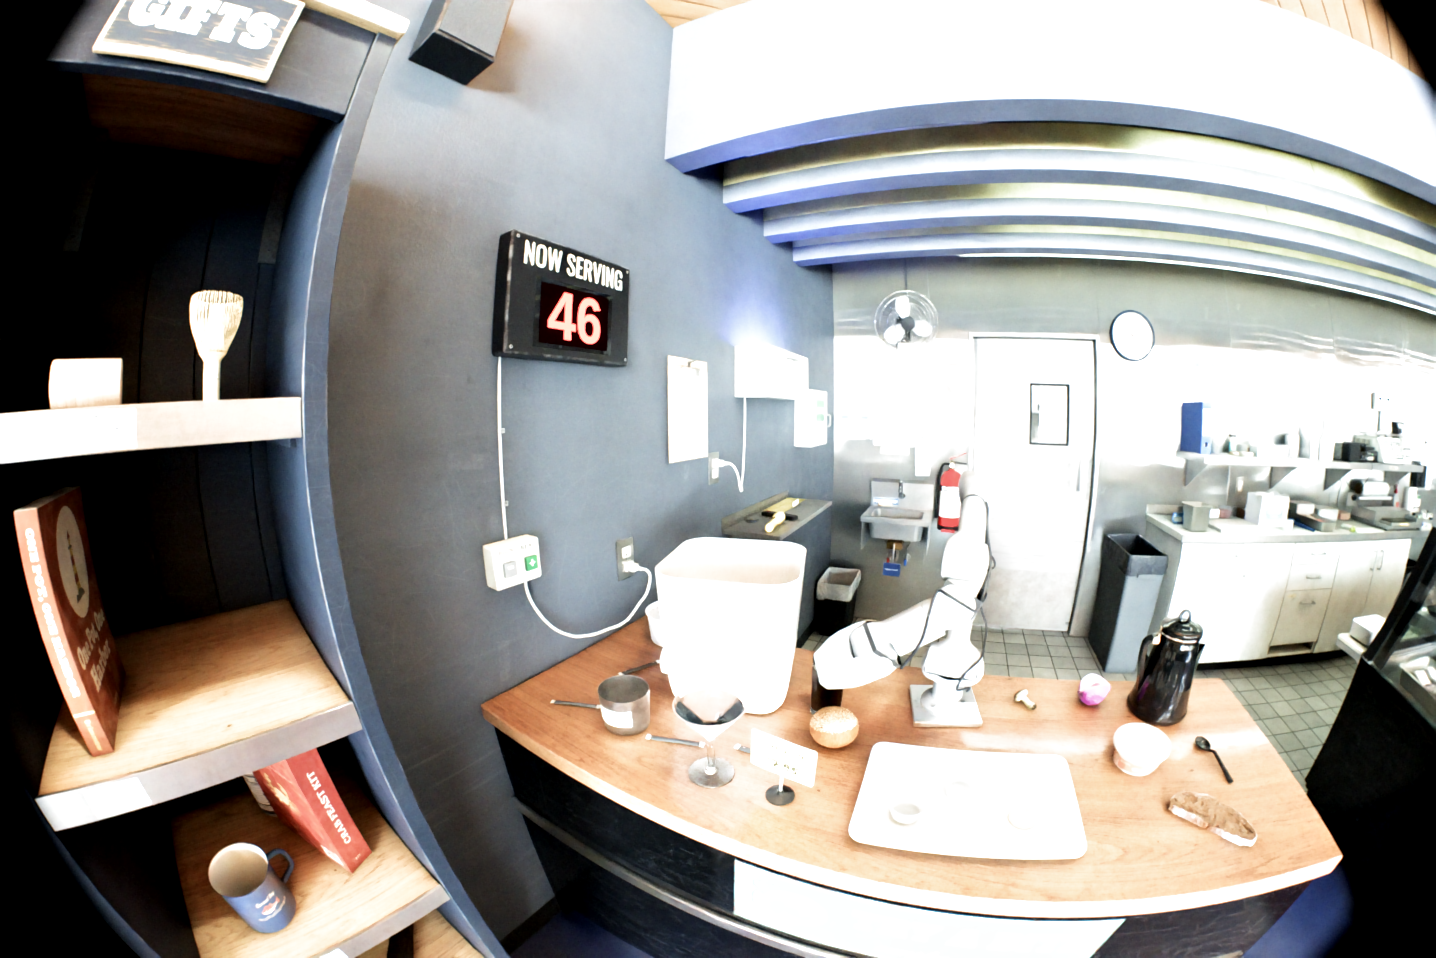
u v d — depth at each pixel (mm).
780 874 486
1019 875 349
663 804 567
